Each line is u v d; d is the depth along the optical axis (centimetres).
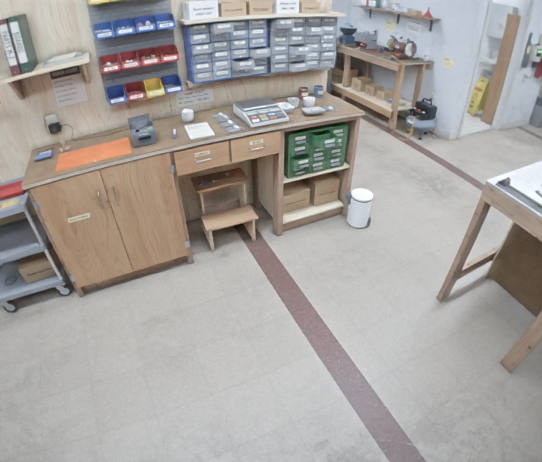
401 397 163.2
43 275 207.8
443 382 167.9
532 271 187.4
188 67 202.6
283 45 218.3
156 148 183.1
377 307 210.5
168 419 155.8
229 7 181.0
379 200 303.2
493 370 170.3
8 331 191.1
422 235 264.8
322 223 277.5
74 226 184.4
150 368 178.0
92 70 183.1
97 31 164.8
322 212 271.9
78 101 189.5
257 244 258.3
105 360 180.4
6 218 207.3
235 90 231.5
